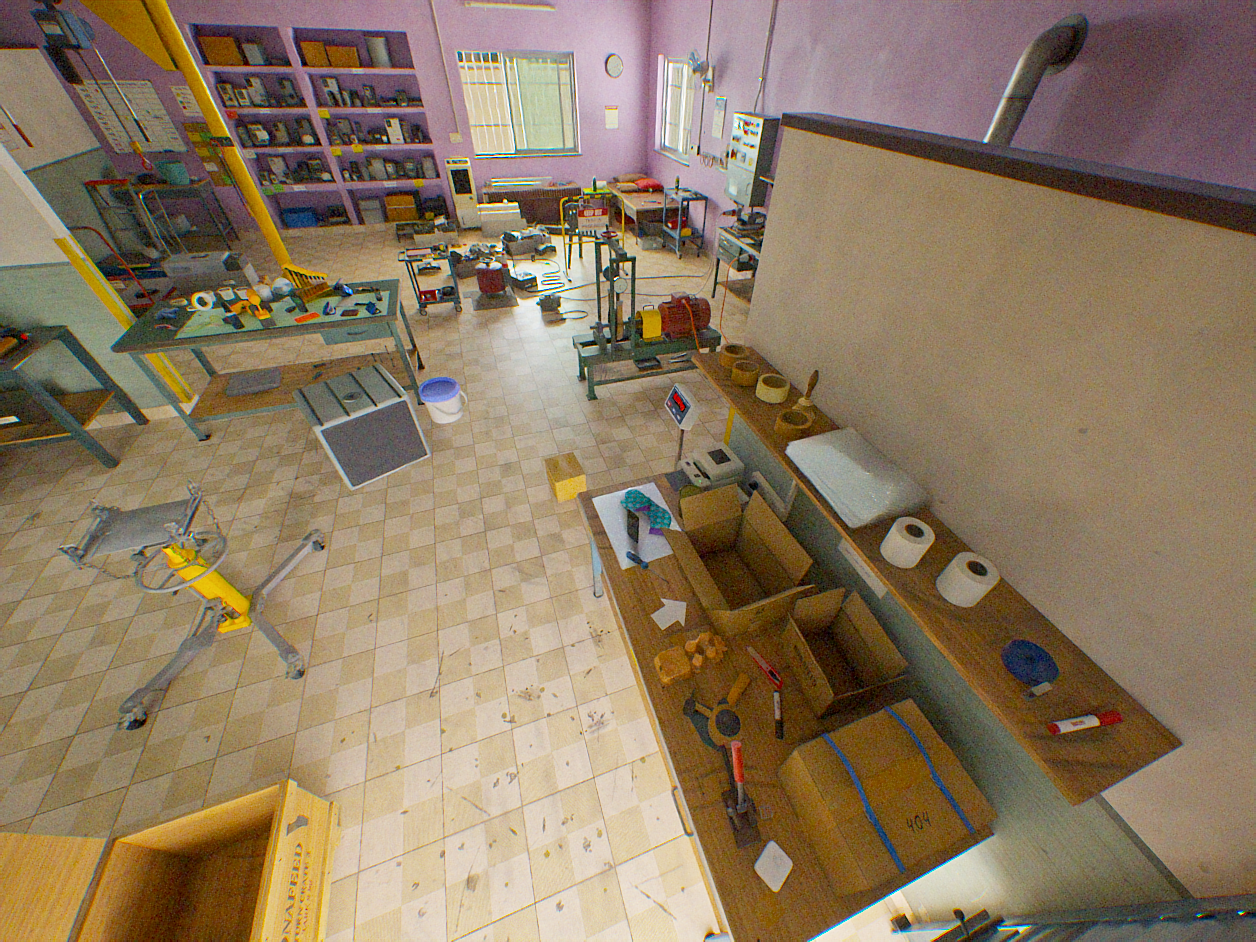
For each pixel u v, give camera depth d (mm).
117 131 5770
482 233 7159
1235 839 733
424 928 1582
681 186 7029
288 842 1458
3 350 2719
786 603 1519
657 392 4085
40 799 1822
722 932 1438
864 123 1167
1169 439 706
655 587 1682
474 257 5924
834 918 1048
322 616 2427
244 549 2732
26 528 2809
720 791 1223
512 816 1817
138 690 2032
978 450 999
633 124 7598
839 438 1356
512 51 6597
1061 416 836
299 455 3358
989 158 846
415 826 1787
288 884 1415
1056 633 910
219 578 2199
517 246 6570
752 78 4959
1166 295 675
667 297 5654
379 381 3073
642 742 2021
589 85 7068
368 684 2176
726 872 1103
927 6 3119
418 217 7484
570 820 1812
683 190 6487
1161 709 788
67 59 3843
